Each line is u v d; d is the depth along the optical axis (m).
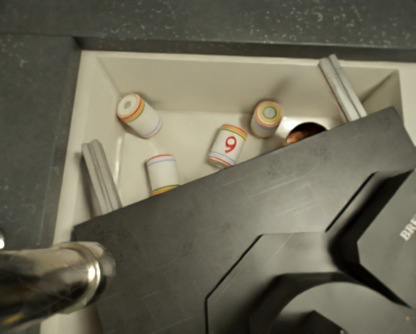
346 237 0.330
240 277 0.333
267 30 0.438
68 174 0.430
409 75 0.462
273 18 0.442
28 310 0.081
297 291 0.269
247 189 0.362
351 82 0.510
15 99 0.415
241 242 0.349
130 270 0.343
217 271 0.343
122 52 0.470
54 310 0.093
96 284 0.117
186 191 0.362
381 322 0.256
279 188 0.363
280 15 0.443
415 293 0.287
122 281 0.340
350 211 0.348
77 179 0.429
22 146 0.401
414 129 0.444
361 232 0.305
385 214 0.303
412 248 0.296
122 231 0.352
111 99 0.551
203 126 0.646
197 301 0.336
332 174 0.366
